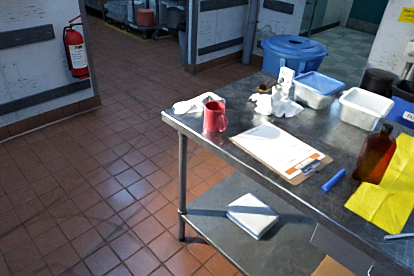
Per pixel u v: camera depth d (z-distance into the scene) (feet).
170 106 10.262
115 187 6.985
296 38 9.171
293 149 3.599
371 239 2.589
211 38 12.350
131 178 7.258
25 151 7.879
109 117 9.468
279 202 5.744
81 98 9.385
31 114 8.473
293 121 4.165
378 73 9.493
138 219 6.269
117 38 15.916
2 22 6.955
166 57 14.040
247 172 3.357
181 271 5.374
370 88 9.654
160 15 16.085
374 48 10.102
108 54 13.932
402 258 2.443
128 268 5.370
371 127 4.148
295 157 3.472
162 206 6.585
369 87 9.668
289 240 5.047
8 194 6.612
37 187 6.851
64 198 6.629
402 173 3.320
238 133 3.846
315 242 3.216
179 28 12.183
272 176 3.202
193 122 4.007
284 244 4.977
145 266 5.416
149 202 6.664
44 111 8.715
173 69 12.916
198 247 5.794
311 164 3.335
